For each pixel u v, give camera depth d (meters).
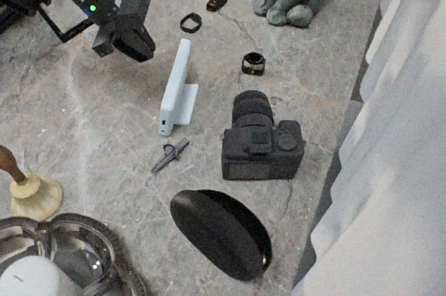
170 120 0.633
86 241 0.546
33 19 0.858
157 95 0.736
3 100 0.720
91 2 0.519
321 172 0.646
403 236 0.208
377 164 0.362
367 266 0.254
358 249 0.283
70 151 0.658
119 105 0.719
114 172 0.637
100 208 0.599
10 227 0.534
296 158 0.577
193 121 0.702
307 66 0.791
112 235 0.532
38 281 0.406
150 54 0.611
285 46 0.824
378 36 0.748
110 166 0.643
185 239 0.574
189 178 0.633
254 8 0.867
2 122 0.690
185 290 0.532
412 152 0.280
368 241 0.265
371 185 0.376
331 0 0.923
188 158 0.656
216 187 0.625
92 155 0.655
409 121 0.304
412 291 0.188
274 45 0.825
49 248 0.555
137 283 0.495
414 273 0.192
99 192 0.615
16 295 0.397
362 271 0.262
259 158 0.578
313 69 0.786
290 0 0.815
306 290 0.437
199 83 0.756
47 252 0.554
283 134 0.592
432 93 0.273
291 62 0.796
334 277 0.328
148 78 0.761
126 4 0.499
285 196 0.619
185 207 0.500
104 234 0.530
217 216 0.481
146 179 0.630
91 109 0.712
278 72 0.779
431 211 0.182
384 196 0.257
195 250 0.564
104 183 0.624
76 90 0.738
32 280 0.405
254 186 0.628
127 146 0.667
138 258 0.556
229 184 0.629
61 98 0.726
